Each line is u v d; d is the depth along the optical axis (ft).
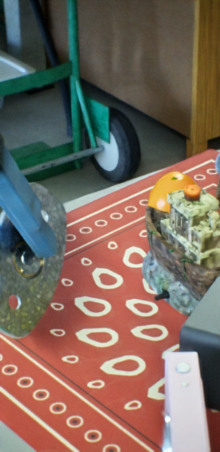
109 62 8.945
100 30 8.899
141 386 2.143
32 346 2.274
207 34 7.743
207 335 1.971
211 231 2.241
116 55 8.806
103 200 2.882
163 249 2.385
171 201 2.306
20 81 7.405
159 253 2.414
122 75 8.828
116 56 8.811
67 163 8.186
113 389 2.136
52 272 1.912
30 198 1.730
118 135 7.656
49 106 9.449
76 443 1.990
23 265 1.856
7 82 7.340
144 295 2.449
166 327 2.331
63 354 2.246
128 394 2.120
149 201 2.682
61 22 9.454
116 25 8.647
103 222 2.770
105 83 9.124
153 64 8.353
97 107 7.734
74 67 7.689
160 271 2.442
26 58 9.654
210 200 2.293
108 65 8.977
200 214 2.263
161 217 2.512
